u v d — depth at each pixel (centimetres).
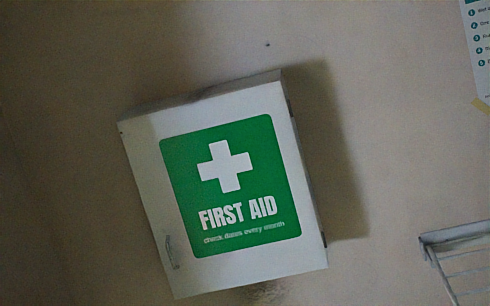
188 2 149.8
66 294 170.8
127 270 170.3
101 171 163.1
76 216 167.2
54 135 161.5
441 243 158.0
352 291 166.6
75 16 152.8
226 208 146.9
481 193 156.6
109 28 152.9
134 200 164.6
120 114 158.6
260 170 143.7
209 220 148.0
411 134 154.0
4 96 159.8
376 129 154.4
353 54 149.9
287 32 149.8
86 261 170.5
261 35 150.5
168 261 151.8
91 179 164.0
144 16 151.5
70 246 169.7
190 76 154.5
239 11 149.4
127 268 170.1
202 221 148.2
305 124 155.5
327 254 154.3
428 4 145.5
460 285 163.6
